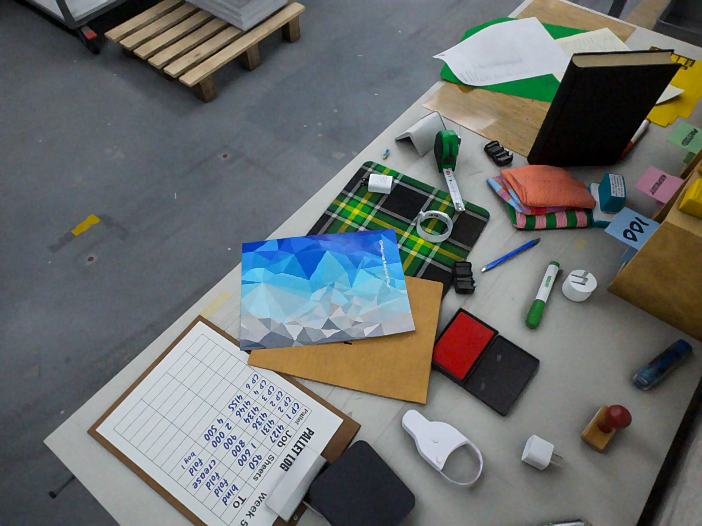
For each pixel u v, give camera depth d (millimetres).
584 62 845
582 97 886
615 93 881
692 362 807
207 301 867
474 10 2900
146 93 2512
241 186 2182
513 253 912
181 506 691
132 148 2305
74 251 1997
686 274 758
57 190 2168
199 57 2441
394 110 2446
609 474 716
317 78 2578
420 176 1024
